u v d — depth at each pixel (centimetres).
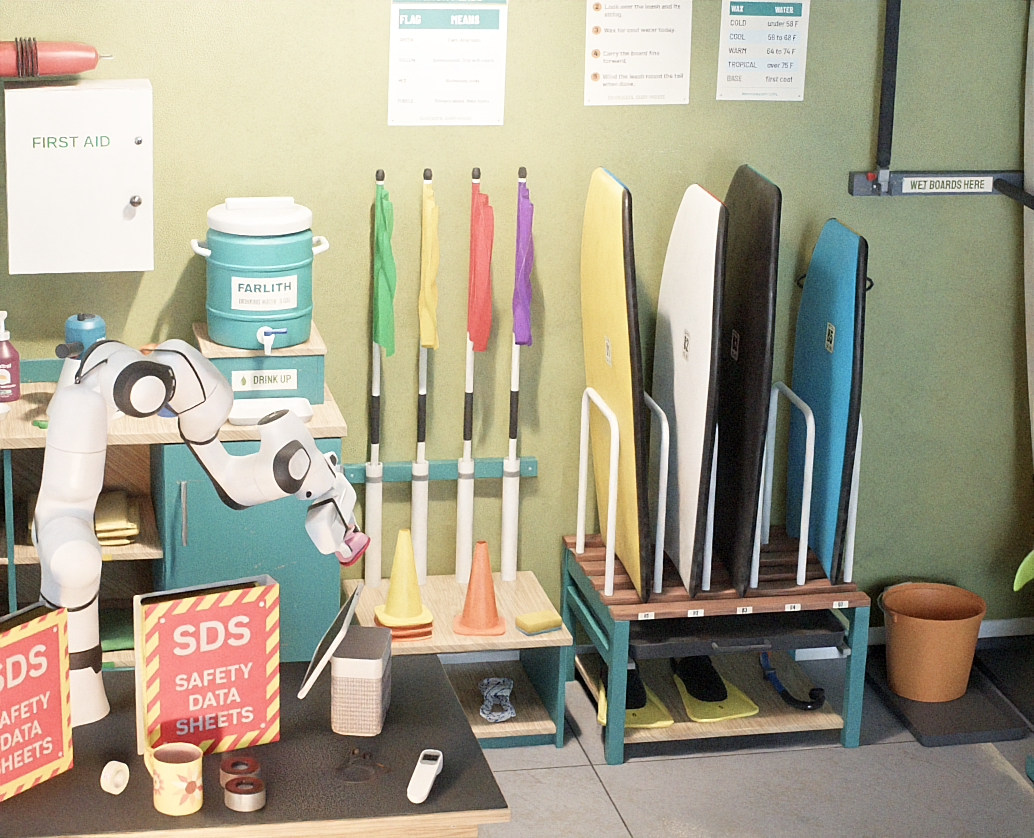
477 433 661.2
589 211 628.8
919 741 648.1
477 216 629.3
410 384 653.0
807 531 638.4
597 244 621.6
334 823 422.4
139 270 612.7
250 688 445.3
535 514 671.7
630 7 635.8
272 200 610.4
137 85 604.0
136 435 591.8
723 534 642.2
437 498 664.1
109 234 608.3
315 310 641.4
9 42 595.0
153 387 439.5
